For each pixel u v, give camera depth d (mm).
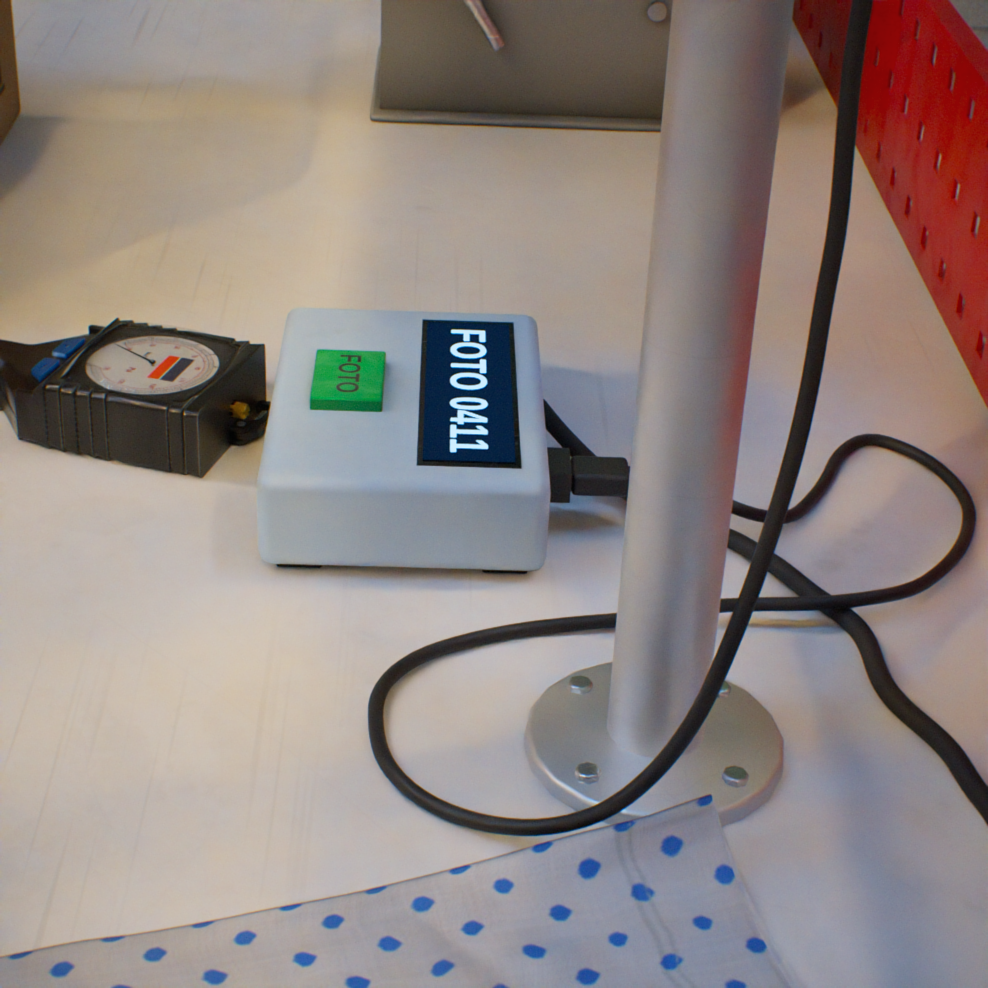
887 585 682
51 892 529
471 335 748
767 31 468
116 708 601
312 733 595
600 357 829
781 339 853
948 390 817
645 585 551
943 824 570
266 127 1056
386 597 661
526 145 1049
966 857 558
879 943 526
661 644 558
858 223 974
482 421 688
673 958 514
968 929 532
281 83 1120
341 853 548
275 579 668
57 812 557
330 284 882
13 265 884
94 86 1101
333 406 691
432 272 898
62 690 608
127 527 693
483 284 889
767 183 493
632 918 526
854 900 540
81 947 507
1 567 667
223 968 504
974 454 769
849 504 730
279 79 1126
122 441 724
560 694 607
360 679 620
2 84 1009
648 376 522
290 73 1136
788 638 651
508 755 589
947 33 876
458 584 670
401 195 979
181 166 1000
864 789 583
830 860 554
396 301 869
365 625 646
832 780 586
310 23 1222
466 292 881
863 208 992
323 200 968
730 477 536
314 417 687
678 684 565
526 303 873
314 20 1228
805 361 488
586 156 1039
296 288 876
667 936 521
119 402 716
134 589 659
